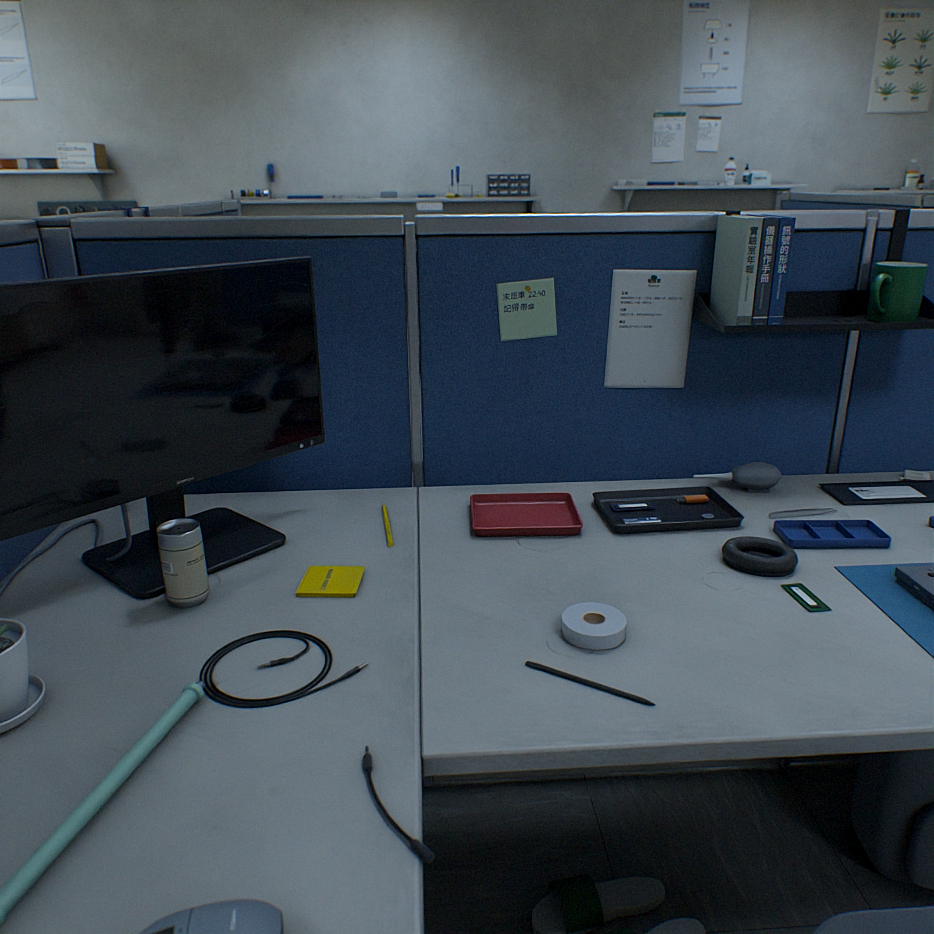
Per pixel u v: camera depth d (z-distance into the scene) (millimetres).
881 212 1348
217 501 1337
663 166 5082
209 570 1081
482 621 965
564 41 4796
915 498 1309
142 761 736
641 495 1326
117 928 571
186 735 770
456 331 1369
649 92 4926
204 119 4808
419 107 4866
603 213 1320
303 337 1200
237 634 942
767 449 1485
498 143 4968
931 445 1505
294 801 687
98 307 960
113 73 4691
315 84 4784
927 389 1465
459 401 1412
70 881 609
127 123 4787
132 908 586
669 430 1458
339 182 4982
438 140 4938
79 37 4616
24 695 800
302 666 878
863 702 810
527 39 4779
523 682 847
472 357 1387
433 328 1365
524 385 1410
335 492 1372
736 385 1437
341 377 1383
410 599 1018
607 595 1023
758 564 1063
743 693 826
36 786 706
